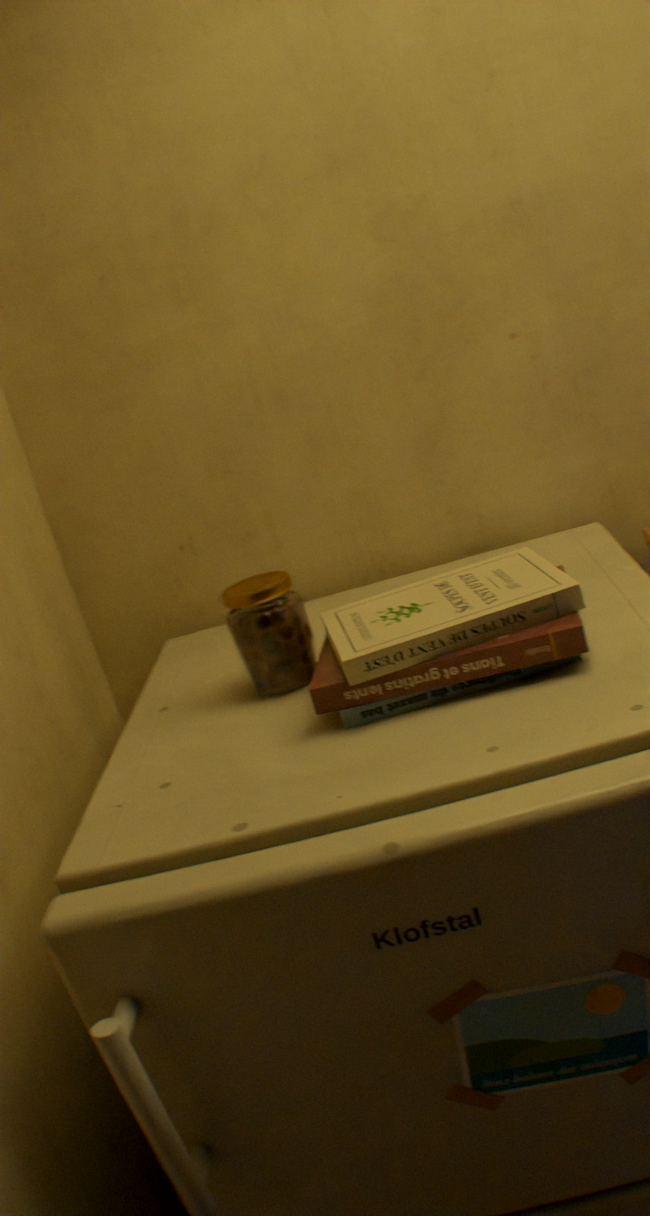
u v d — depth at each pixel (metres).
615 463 1.283
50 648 1.218
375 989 0.753
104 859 0.812
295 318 1.240
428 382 1.259
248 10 1.129
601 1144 0.802
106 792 0.935
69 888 0.807
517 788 0.743
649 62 1.132
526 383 1.256
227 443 1.287
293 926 0.737
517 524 1.309
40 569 1.253
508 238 1.204
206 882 0.744
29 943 0.948
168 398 1.272
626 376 1.250
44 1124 0.855
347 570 1.332
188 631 1.362
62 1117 0.892
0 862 0.942
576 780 0.728
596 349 1.241
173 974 0.753
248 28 1.135
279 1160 0.812
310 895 0.729
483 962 0.744
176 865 0.798
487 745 0.810
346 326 1.241
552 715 0.825
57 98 1.163
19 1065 0.851
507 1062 0.772
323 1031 0.766
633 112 1.152
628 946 0.738
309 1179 0.819
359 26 1.132
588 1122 0.794
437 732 0.858
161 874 0.773
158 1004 0.763
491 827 0.713
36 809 1.055
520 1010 0.756
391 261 1.217
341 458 1.290
